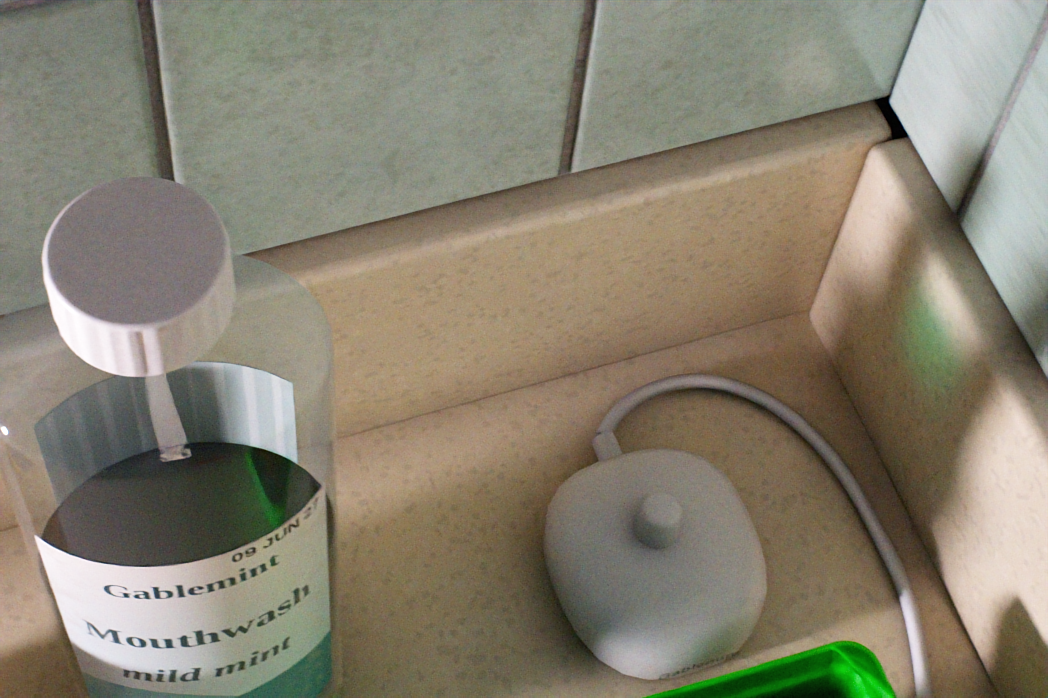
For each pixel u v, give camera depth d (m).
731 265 0.560
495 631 0.534
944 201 0.517
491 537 0.550
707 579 0.524
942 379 0.519
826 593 0.549
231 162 0.452
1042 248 0.470
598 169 0.513
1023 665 0.513
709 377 0.580
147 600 0.399
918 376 0.533
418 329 0.526
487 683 0.525
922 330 0.523
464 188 0.497
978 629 0.536
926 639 0.543
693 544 0.529
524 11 0.444
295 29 0.420
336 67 0.436
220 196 0.462
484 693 0.523
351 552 0.544
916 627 0.539
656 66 0.481
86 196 0.340
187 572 0.390
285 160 0.459
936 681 0.536
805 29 0.491
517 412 0.574
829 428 0.580
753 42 0.488
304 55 0.429
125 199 0.340
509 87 0.467
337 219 0.488
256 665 0.444
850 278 0.562
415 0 0.426
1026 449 0.482
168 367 0.339
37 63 0.399
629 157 0.512
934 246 0.509
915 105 0.517
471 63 0.453
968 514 0.524
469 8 0.436
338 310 0.503
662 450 0.549
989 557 0.518
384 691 0.521
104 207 0.339
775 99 0.514
